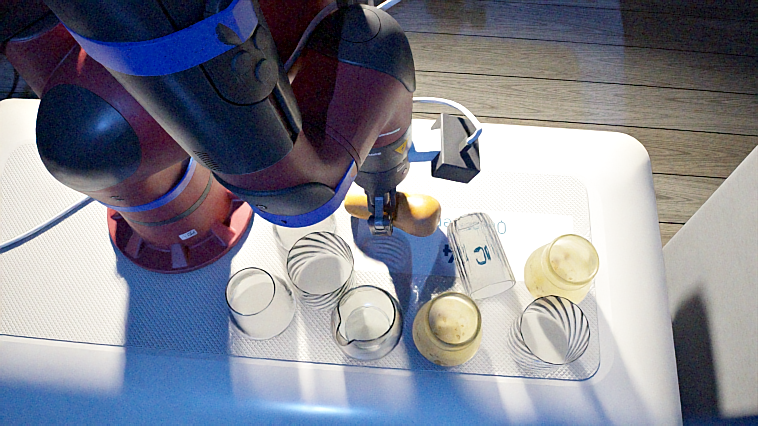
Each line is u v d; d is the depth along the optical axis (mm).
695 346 993
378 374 703
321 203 426
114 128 432
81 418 715
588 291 744
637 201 816
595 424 684
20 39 421
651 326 742
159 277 753
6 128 857
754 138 1560
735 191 886
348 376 703
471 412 690
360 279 752
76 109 428
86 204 797
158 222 686
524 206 794
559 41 1702
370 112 451
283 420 699
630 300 745
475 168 603
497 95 1616
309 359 710
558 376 700
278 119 331
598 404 690
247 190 383
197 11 248
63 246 771
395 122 520
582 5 1756
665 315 777
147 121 438
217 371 707
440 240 773
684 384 1026
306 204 412
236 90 293
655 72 1651
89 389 702
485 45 1690
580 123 1585
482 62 1664
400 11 1744
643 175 855
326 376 704
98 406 708
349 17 456
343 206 795
